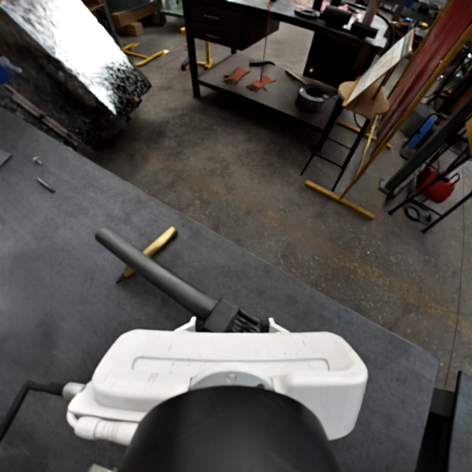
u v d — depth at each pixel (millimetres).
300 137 1673
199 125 1655
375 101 945
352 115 1888
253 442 55
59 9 868
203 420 62
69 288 284
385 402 245
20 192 348
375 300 1131
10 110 976
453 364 984
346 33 927
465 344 1034
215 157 1509
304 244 1254
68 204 344
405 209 1428
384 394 250
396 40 3210
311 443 61
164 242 315
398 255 1266
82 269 297
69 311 270
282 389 109
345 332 285
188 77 1981
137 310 280
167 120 1663
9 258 293
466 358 998
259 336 170
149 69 2031
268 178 1456
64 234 319
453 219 1437
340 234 1302
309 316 292
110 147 1499
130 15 2283
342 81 1791
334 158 1597
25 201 341
